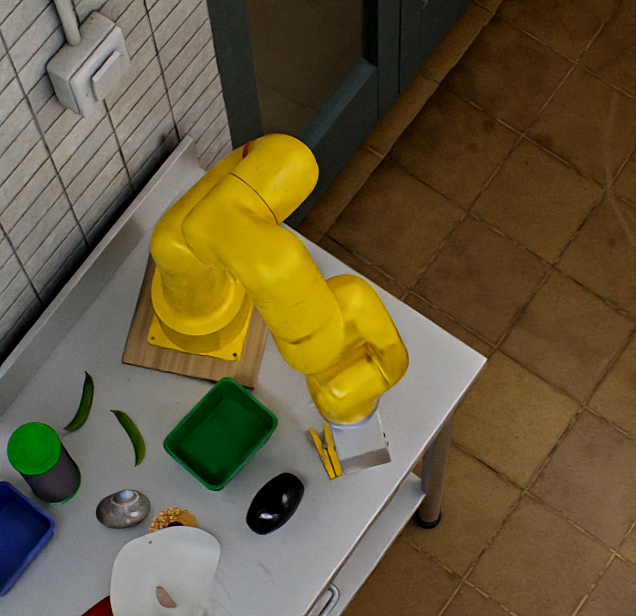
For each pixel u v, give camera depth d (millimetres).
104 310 2242
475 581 2958
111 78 1853
